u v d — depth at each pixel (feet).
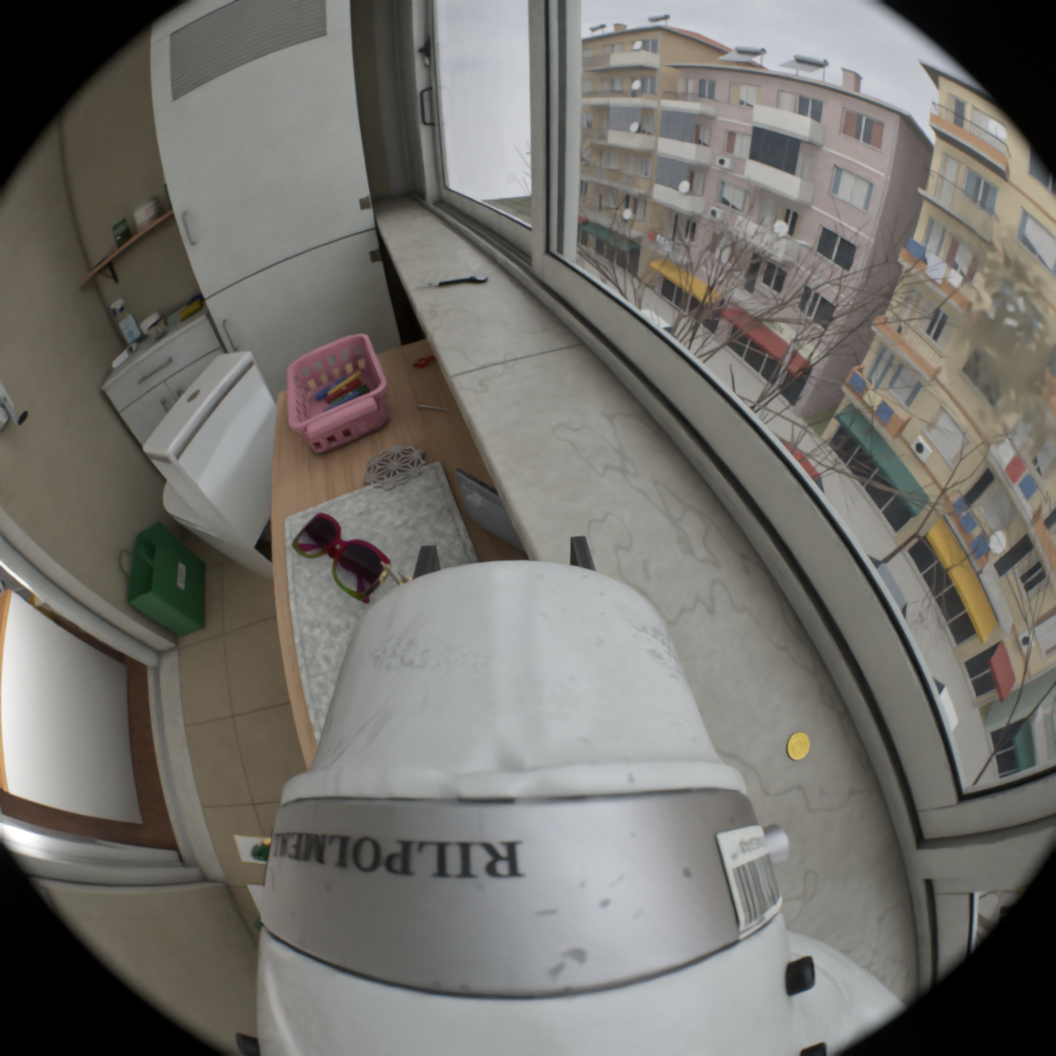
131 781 2.321
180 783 2.623
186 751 2.903
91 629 2.350
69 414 2.112
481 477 1.788
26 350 1.085
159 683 3.330
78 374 2.224
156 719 3.035
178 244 2.843
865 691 0.707
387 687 0.185
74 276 1.638
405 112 2.950
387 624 0.230
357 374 2.167
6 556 1.050
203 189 1.861
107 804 1.594
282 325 3.644
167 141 1.092
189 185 1.712
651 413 1.289
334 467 1.846
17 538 1.212
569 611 0.224
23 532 1.262
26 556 1.382
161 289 3.155
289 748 3.201
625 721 0.164
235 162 1.845
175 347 3.159
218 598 4.144
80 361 2.229
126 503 3.302
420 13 1.154
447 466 1.828
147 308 3.193
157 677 3.372
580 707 0.168
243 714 3.342
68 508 2.074
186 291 3.465
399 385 2.187
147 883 1.003
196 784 2.694
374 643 0.220
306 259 3.186
